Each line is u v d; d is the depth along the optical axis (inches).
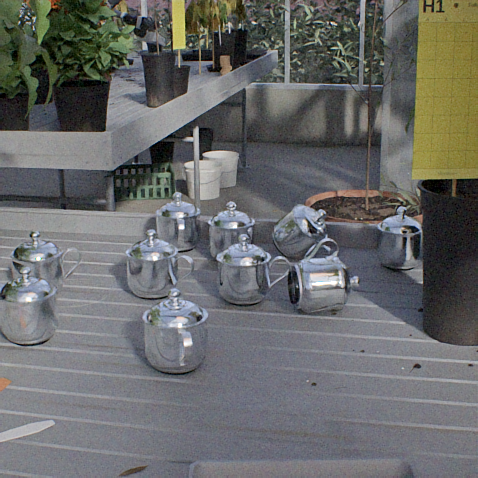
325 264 51.76
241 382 43.87
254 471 32.62
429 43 42.86
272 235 63.06
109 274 60.35
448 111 44.02
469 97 43.84
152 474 35.57
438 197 45.53
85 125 111.29
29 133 109.58
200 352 44.31
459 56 43.12
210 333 50.06
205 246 66.55
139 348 48.06
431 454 36.99
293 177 221.54
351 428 39.16
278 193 204.91
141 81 180.69
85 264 62.55
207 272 60.59
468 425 39.20
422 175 45.08
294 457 36.80
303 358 46.60
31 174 228.86
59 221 70.53
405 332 49.88
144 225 69.06
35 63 109.34
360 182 215.51
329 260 52.15
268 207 192.28
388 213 128.29
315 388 43.12
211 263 62.52
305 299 51.32
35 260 53.88
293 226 61.18
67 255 64.67
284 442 38.28
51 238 69.05
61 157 109.71
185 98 142.78
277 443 37.96
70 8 109.58
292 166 234.76
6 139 110.52
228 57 185.43
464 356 46.53
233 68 197.80
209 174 197.56
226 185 211.24
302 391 42.97
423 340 48.86
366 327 50.68
